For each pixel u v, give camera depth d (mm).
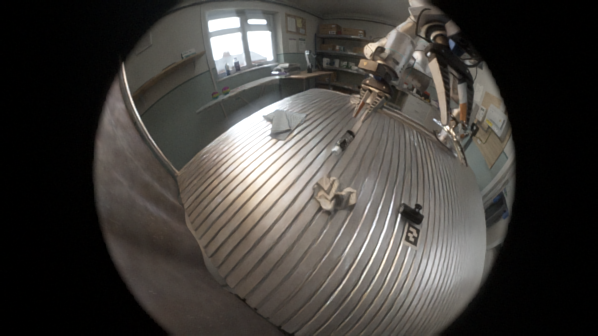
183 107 763
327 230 266
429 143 494
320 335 93
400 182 336
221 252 222
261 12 627
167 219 165
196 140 1098
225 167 401
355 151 447
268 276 207
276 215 293
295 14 887
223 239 245
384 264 195
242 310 116
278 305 153
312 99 780
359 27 1123
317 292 176
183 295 51
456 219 198
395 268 181
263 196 327
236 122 1512
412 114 1550
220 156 442
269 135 486
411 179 346
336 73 2290
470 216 167
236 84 1184
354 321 111
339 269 206
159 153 270
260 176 386
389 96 252
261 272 204
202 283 122
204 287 114
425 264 157
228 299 126
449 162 389
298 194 339
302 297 168
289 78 1527
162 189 227
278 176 369
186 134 944
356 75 2124
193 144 1081
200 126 1070
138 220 59
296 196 333
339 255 228
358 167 397
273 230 269
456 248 130
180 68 467
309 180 363
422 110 1348
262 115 609
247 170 388
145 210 92
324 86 2502
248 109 1570
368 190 327
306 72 1750
